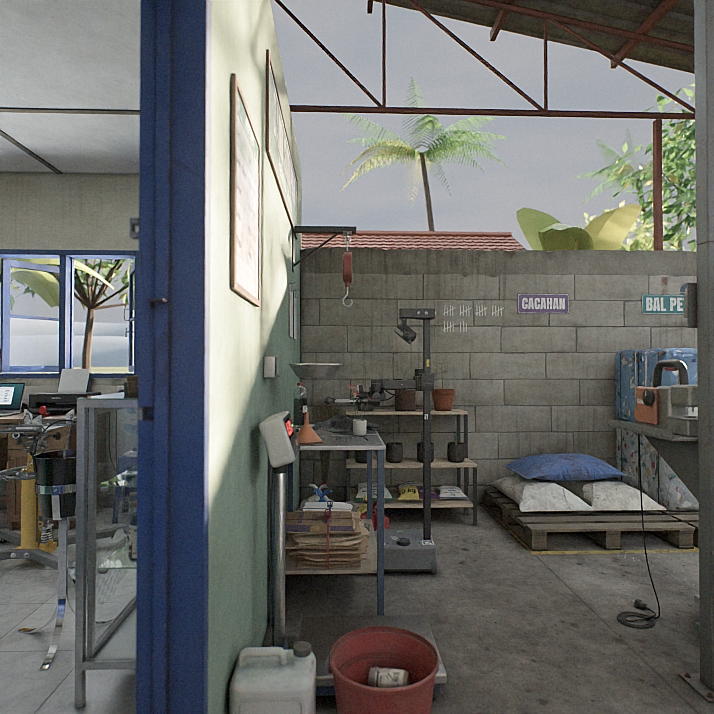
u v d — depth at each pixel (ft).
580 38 13.829
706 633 5.726
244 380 5.369
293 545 7.376
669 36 14.148
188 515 3.741
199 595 3.736
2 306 13.360
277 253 8.275
